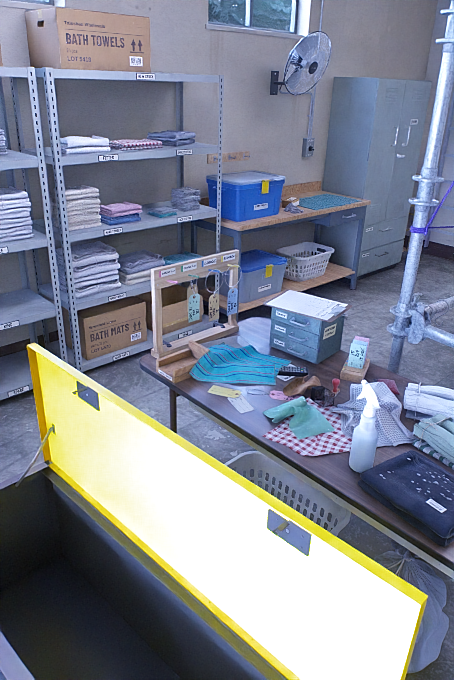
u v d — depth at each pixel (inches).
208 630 61.55
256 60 166.40
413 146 208.30
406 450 69.03
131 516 67.86
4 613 78.52
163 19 140.85
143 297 161.92
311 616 48.50
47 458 80.42
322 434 71.55
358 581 42.93
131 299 148.55
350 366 86.36
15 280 137.51
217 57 156.29
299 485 92.42
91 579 82.81
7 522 78.32
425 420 69.31
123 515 69.40
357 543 92.89
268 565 50.72
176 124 153.74
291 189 195.76
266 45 167.07
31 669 71.25
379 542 93.25
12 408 126.67
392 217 215.47
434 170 80.76
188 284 178.81
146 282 146.06
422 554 56.06
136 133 146.80
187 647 66.67
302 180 200.19
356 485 62.70
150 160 152.71
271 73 172.01
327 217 181.80
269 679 52.65
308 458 66.92
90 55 113.68
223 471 49.92
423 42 222.65
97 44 113.78
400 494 58.51
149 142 133.32
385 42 205.90
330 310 88.32
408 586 39.09
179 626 66.45
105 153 123.33
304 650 50.80
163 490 60.25
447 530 54.23
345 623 45.55
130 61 119.81
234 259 93.97
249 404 77.57
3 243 115.51
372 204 202.47
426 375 147.76
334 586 45.11
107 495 70.96
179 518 59.65
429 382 144.31
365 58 201.11
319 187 206.33
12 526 79.22
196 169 164.90
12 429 119.23
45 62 115.28
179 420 124.52
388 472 61.59
